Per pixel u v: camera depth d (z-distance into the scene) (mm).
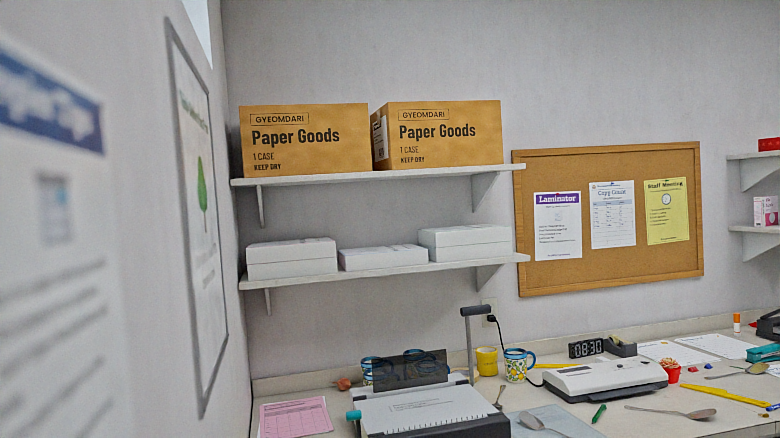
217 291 1003
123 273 408
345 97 1866
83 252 318
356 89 1874
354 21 1863
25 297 241
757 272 2316
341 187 1874
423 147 1641
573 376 1638
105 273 356
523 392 1702
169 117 657
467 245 1718
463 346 2006
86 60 360
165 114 632
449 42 1948
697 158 2198
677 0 2169
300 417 1610
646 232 2162
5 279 225
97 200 351
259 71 1794
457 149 1672
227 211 1406
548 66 2045
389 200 1917
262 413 1660
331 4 1842
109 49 417
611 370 1668
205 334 801
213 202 1052
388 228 1920
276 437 1483
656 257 2178
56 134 291
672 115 2184
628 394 1593
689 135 2207
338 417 1602
